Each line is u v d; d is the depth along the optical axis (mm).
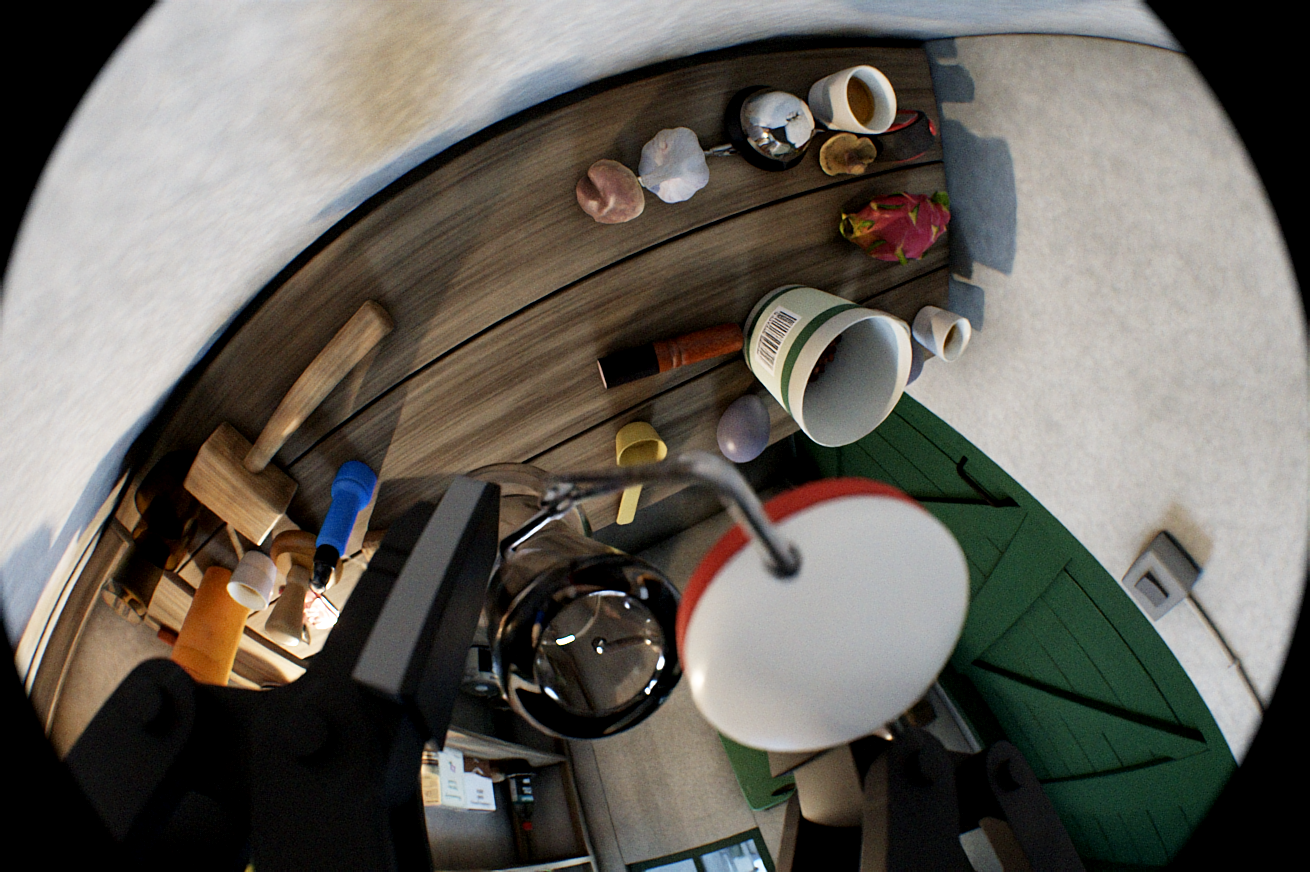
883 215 305
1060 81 133
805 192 335
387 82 86
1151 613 204
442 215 260
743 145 273
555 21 101
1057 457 369
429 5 54
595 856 925
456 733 826
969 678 876
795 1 129
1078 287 251
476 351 337
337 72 60
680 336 372
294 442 320
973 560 745
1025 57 147
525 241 295
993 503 565
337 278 256
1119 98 89
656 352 362
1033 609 558
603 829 1010
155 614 342
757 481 1823
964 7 107
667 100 251
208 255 98
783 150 261
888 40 246
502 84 155
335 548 283
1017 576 572
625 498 469
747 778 975
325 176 132
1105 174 153
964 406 533
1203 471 145
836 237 363
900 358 334
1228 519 112
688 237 330
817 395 419
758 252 355
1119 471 267
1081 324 267
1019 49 146
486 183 257
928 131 244
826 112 254
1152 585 202
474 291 306
